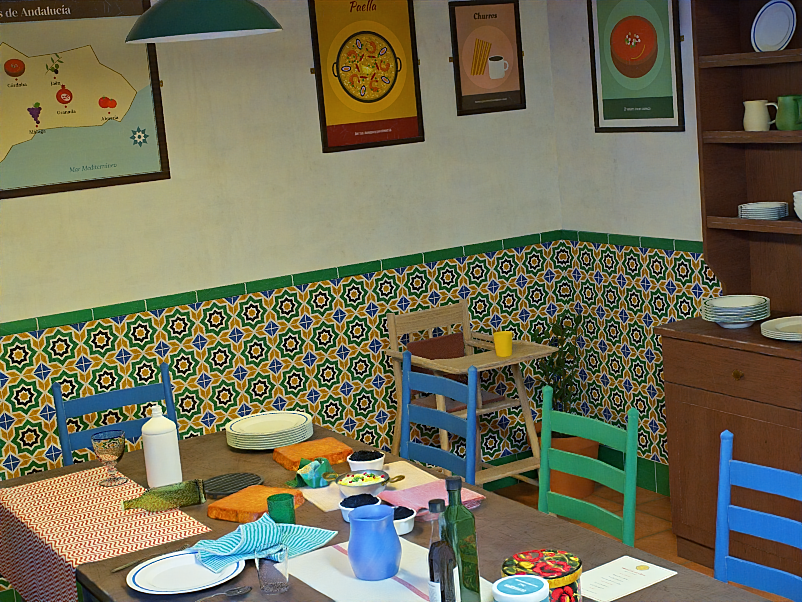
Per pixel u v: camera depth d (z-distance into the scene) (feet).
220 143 16.365
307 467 11.639
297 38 16.763
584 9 18.022
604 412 19.002
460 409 16.531
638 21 17.107
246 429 13.187
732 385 14.566
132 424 14.381
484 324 18.639
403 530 10.211
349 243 17.436
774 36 14.978
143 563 9.937
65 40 15.230
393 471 11.860
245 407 16.853
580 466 11.680
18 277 15.245
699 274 16.882
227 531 10.682
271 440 12.787
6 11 14.859
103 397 14.247
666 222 17.302
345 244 17.406
